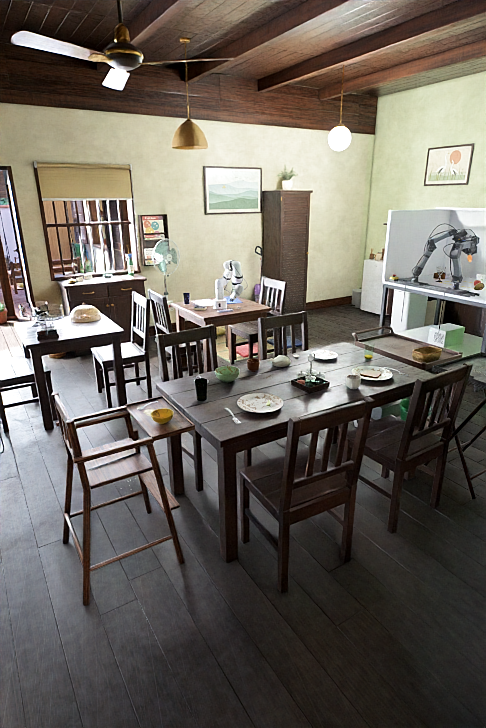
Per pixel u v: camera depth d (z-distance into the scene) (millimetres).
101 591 2163
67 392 4389
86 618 2024
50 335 3503
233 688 1730
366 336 6079
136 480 3011
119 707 1669
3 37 4287
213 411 2304
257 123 6035
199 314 4226
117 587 2184
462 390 2409
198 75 5131
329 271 7492
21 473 3098
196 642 1910
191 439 3518
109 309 5352
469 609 2053
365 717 1631
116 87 3194
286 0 3528
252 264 6671
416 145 6571
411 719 1624
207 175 5902
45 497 2847
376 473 3068
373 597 2119
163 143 5504
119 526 2591
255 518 2297
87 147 5085
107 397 4012
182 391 2545
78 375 4810
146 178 5520
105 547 2435
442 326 4976
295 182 6645
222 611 2053
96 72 4914
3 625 1993
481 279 4738
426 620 2002
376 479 3007
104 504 2501
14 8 3637
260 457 3267
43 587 2187
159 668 1806
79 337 3564
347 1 3212
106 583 2207
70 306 5110
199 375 2773
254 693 1712
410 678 1761
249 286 6757
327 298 7644
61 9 3663
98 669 1804
